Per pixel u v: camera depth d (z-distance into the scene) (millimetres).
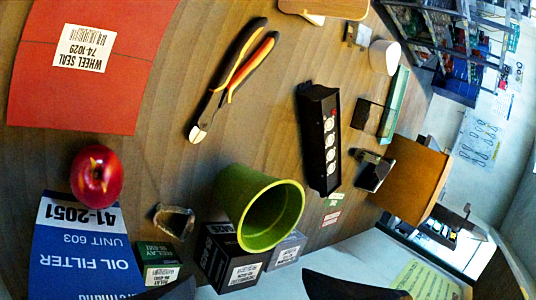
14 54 68
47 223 127
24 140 118
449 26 2008
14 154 109
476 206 3587
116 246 177
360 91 535
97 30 122
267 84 346
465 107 3721
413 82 761
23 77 79
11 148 104
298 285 572
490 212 3386
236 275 342
